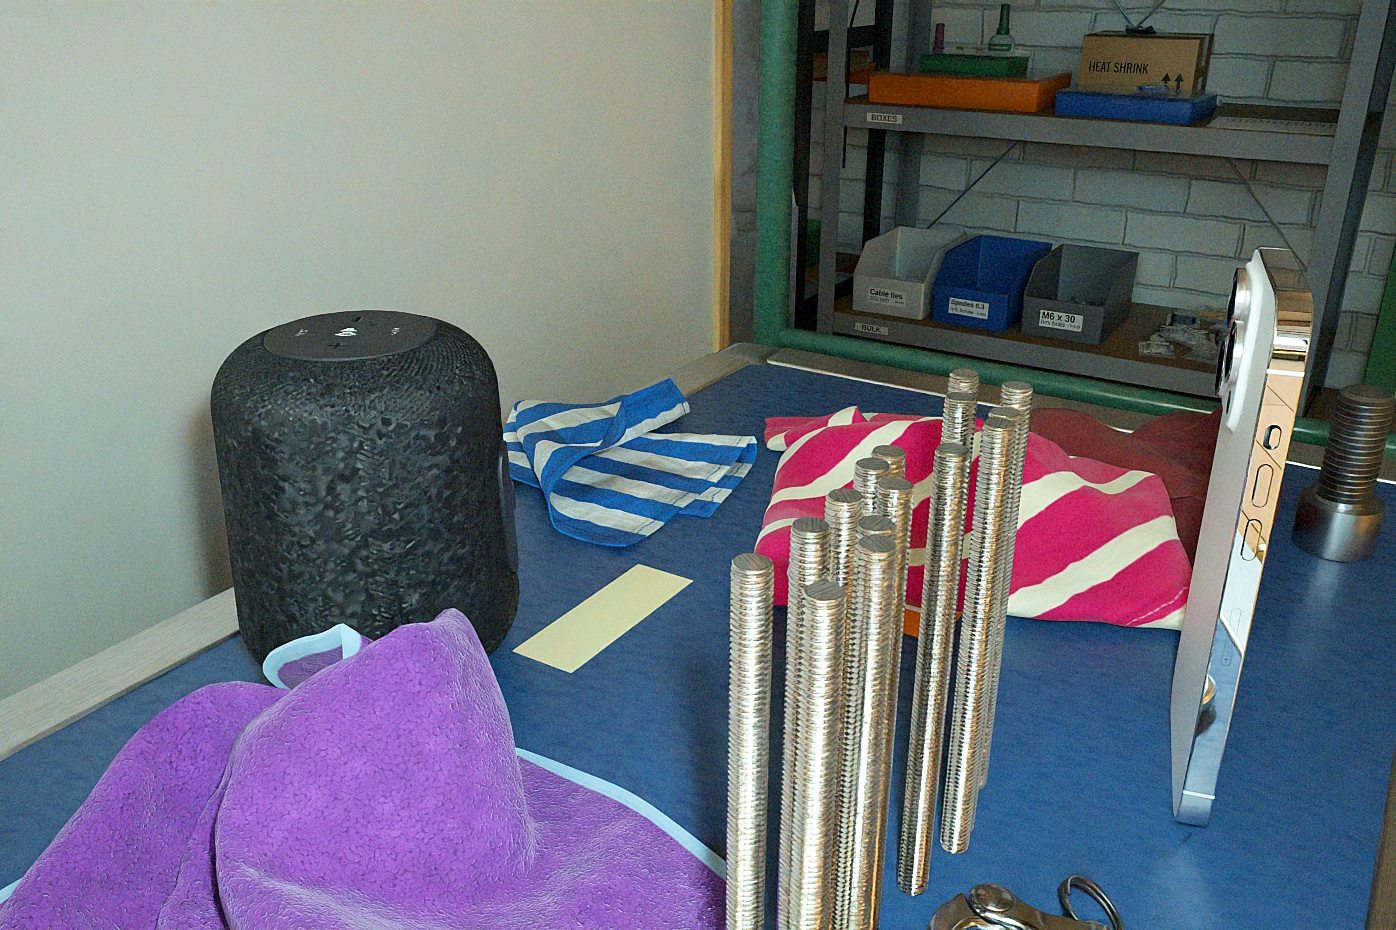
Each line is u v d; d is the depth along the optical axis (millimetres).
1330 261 1897
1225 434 330
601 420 584
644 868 304
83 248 551
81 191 545
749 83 1772
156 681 391
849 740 231
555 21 792
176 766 309
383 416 334
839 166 2288
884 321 2349
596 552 475
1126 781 345
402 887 285
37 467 555
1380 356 1814
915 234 2533
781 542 436
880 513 241
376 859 283
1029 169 2516
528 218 811
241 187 616
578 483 531
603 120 857
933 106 2190
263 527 347
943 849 318
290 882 272
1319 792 340
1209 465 540
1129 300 2345
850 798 235
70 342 556
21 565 559
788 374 676
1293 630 422
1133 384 2363
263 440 335
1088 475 486
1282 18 2183
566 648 409
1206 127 1935
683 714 375
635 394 582
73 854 279
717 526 497
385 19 671
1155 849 319
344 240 680
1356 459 459
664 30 896
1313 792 340
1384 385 1825
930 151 2617
